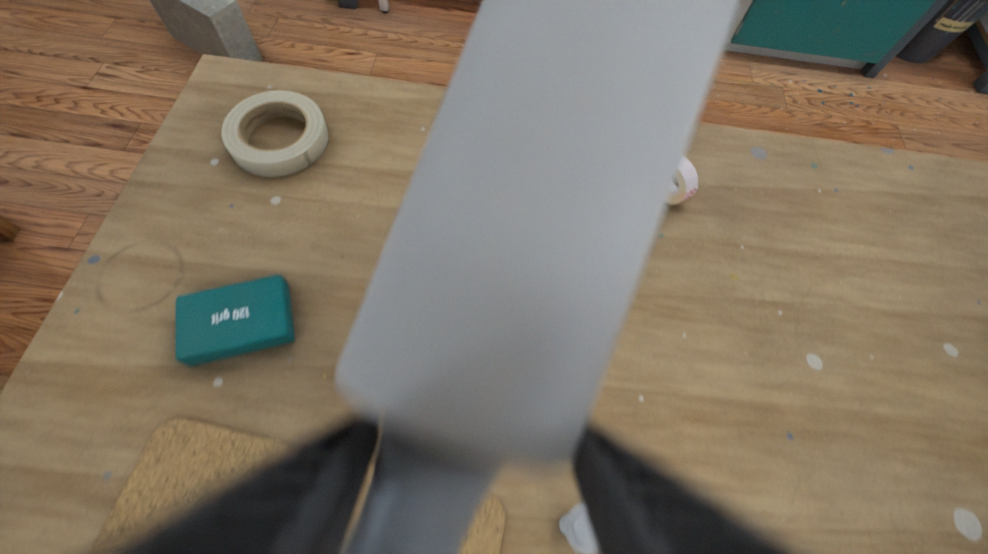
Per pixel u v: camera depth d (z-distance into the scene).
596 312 0.079
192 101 0.584
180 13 1.657
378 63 1.853
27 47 1.775
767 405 0.458
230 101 0.588
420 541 0.087
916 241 0.557
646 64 0.076
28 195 1.492
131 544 0.055
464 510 0.089
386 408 0.074
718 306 0.502
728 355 0.478
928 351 0.494
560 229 0.074
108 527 0.377
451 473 0.085
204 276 0.481
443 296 0.074
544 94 0.075
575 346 0.077
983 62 1.988
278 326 0.436
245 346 0.431
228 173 0.540
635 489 0.079
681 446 0.435
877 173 0.602
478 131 0.078
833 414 0.458
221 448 0.407
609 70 0.075
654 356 0.473
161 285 0.474
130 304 0.463
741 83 1.933
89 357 0.438
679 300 0.503
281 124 0.577
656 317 0.492
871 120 1.883
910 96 1.962
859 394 0.468
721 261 0.528
